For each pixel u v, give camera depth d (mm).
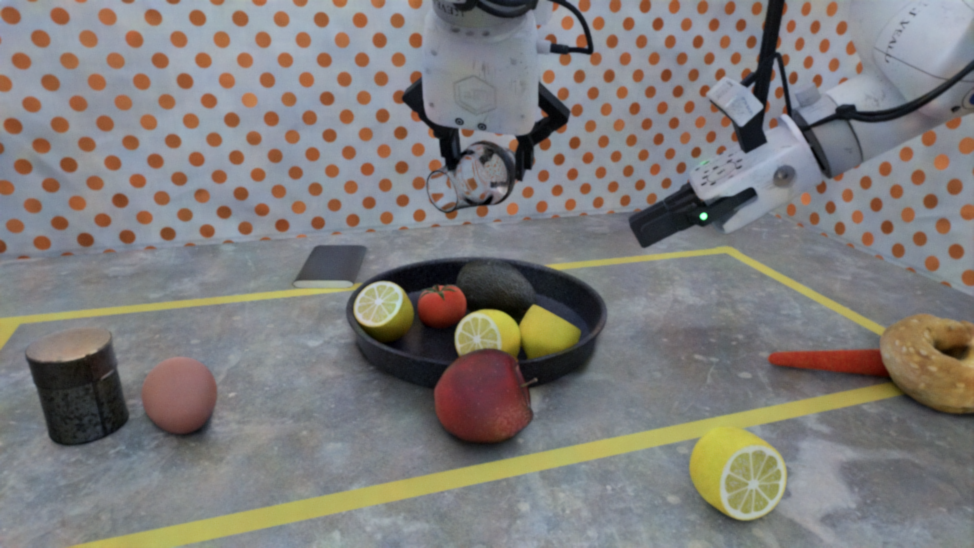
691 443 561
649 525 470
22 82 863
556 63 1071
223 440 554
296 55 950
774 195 594
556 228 1115
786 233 1110
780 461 466
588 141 1140
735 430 475
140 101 912
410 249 1004
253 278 886
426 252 993
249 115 961
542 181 1141
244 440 554
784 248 1038
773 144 604
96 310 785
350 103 997
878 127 571
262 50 934
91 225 951
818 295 864
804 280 913
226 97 943
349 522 468
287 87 962
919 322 633
